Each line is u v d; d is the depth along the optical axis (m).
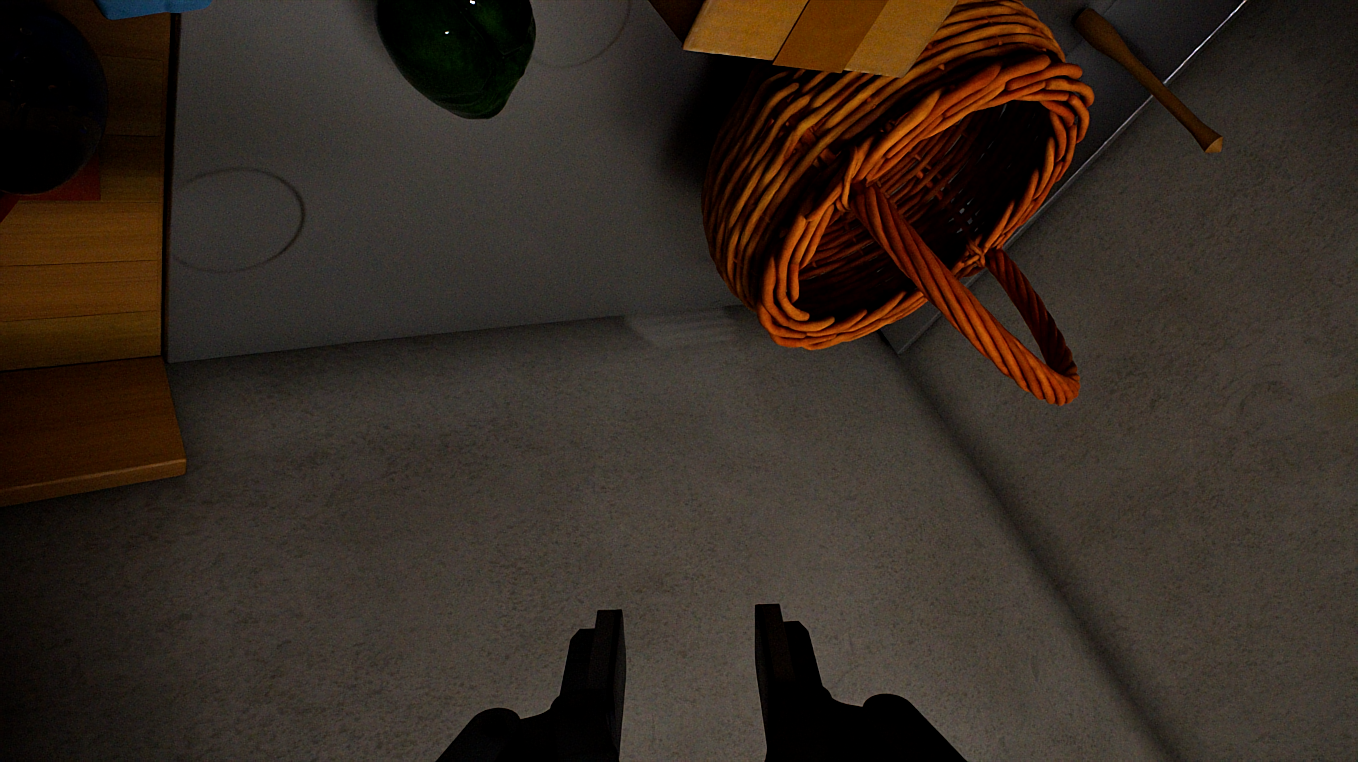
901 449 0.826
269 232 0.438
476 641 0.486
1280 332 0.630
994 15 0.453
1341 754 0.631
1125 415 0.742
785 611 0.621
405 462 0.537
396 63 0.346
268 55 0.351
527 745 0.173
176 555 0.425
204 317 0.464
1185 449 0.702
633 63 0.474
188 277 0.432
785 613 0.620
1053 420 0.799
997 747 0.640
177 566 0.422
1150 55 0.660
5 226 0.349
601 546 0.575
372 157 0.433
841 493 0.738
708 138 0.570
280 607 0.438
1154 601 0.740
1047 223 0.775
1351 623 0.615
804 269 0.692
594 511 0.591
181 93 0.343
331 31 0.358
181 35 0.322
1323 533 0.623
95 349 0.437
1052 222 0.771
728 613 0.594
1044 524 0.821
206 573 0.428
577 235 0.590
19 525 0.393
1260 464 0.655
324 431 0.520
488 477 0.563
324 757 0.403
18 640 0.364
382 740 0.423
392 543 0.497
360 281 0.511
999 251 0.645
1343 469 0.607
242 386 0.508
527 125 0.474
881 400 0.861
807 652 0.203
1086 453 0.777
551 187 0.531
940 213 0.693
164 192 0.390
